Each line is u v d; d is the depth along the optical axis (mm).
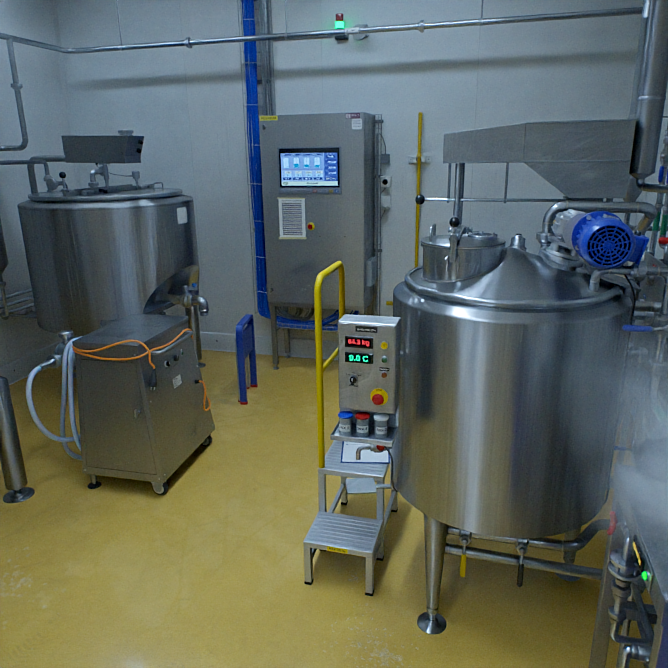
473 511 2013
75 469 3499
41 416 4222
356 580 2555
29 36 4819
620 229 1725
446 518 2077
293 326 4944
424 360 1989
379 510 2599
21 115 4361
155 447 3102
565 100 4220
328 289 4691
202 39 4476
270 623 2328
